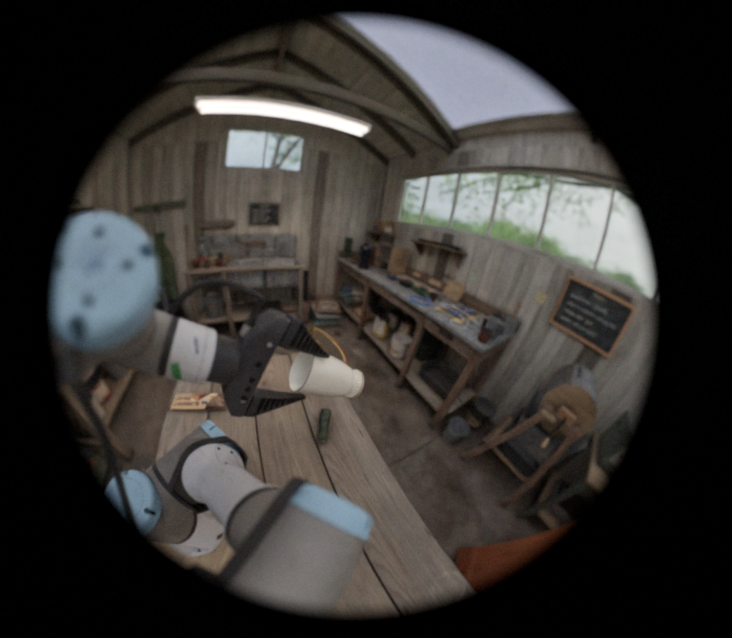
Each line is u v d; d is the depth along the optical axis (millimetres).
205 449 164
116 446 481
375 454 403
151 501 87
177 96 674
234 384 185
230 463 158
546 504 452
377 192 2467
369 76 908
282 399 257
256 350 190
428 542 208
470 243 1461
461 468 981
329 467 360
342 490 314
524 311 1102
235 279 1751
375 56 638
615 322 507
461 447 1139
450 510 723
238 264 2029
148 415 883
